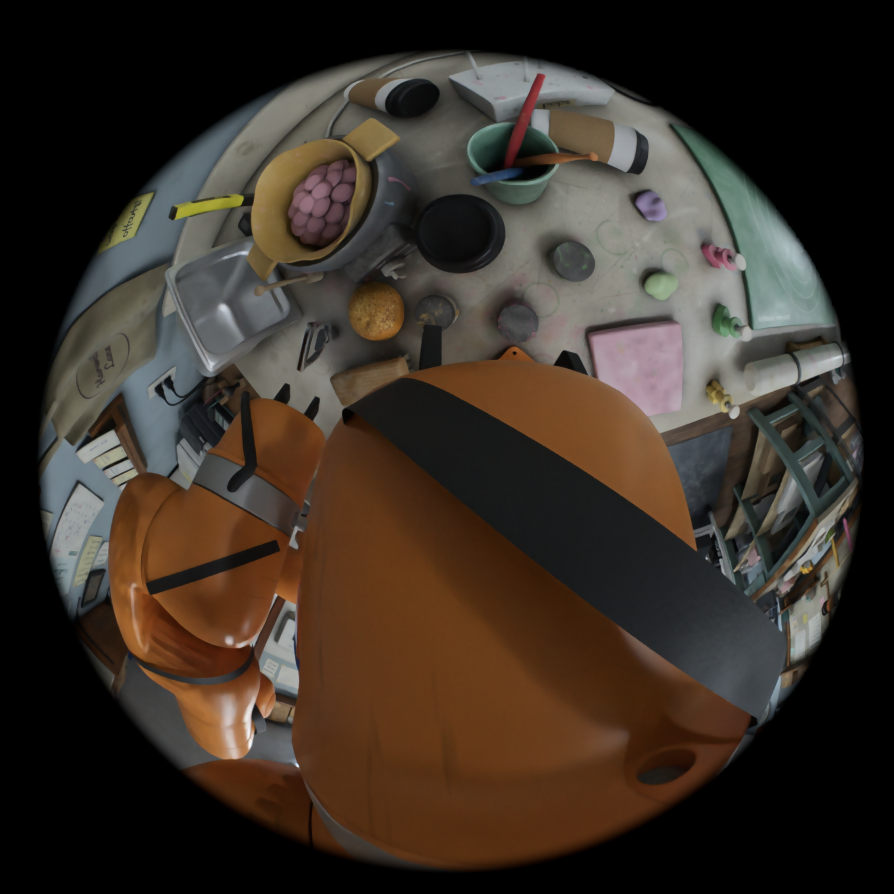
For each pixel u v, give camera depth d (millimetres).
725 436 960
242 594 87
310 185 113
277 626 1798
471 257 139
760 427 683
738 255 62
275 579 116
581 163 101
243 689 80
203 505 88
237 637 77
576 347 254
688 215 88
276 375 376
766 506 910
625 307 203
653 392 240
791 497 469
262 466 122
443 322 240
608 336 219
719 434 974
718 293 134
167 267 128
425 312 236
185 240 120
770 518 656
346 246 157
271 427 133
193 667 60
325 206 131
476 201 106
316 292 265
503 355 278
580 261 165
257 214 113
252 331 318
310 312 287
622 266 173
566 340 252
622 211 128
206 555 79
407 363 312
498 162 122
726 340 165
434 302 227
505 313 220
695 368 211
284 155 65
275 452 131
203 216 110
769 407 678
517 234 185
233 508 97
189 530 78
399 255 195
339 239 137
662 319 193
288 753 676
